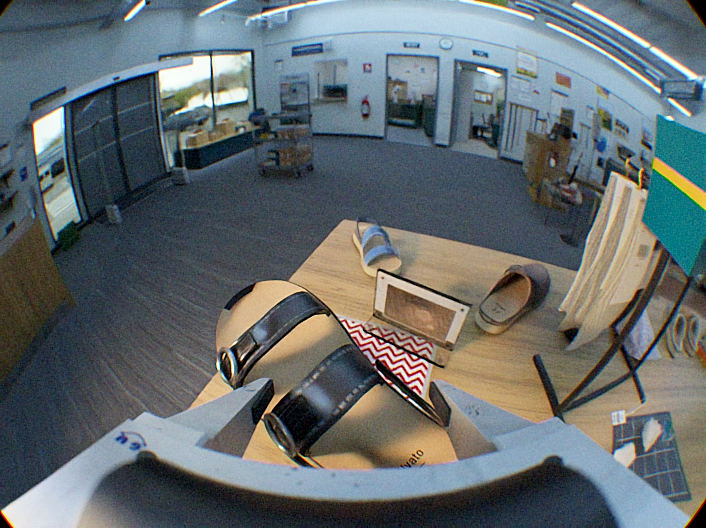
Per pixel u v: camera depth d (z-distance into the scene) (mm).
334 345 190
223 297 1717
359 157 4578
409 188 3318
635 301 275
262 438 317
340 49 5043
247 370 157
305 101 6086
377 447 144
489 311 476
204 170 4423
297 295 191
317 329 199
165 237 2412
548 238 2380
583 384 254
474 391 373
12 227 708
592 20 1543
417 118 8494
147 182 3939
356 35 4715
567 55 2958
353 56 5066
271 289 215
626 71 2023
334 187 3324
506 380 381
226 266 2001
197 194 3373
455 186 3461
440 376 403
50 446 416
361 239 656
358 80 5390
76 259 2115
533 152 3589
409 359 431
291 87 5899
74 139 2094
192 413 82
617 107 2881
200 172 4338
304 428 110
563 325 341
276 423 114
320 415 111
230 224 2574
